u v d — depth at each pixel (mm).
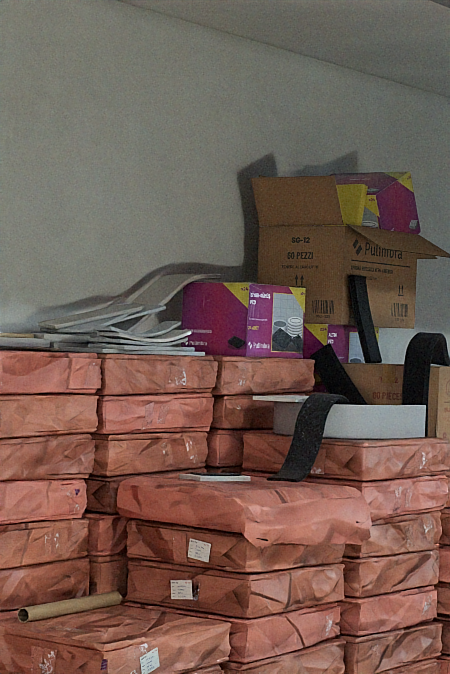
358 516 4681
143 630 4231
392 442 5002
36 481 4514
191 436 5046
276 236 5874
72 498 4609
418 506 5126
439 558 5252
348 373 5647
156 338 4993
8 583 4428
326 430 5008
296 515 4492
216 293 5418
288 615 4619
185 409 5023
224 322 5399
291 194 5786
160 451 4910
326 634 4770
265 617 4521
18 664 4143
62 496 4588
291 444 4939
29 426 4480
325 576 4760
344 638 4898
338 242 5728
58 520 4591
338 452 4907
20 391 4429
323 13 5498
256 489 4486
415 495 5125
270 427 5405
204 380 5083
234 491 4444
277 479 4818
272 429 5432
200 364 5068
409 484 5083
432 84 6881
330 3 5333
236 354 5368
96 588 4726
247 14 5565
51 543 4547
